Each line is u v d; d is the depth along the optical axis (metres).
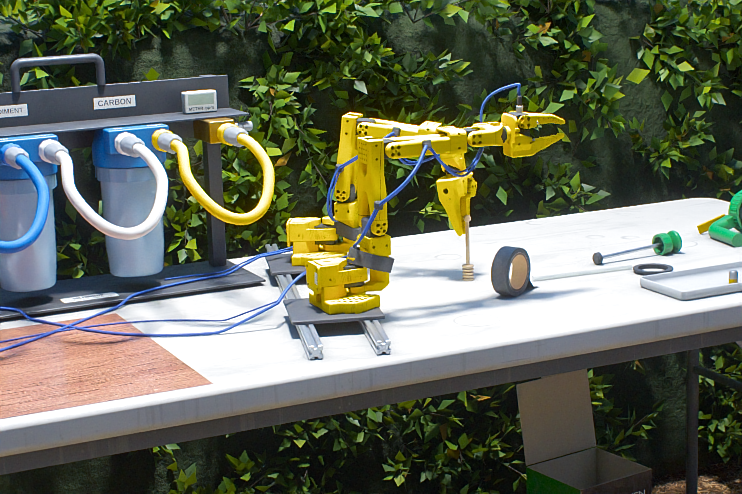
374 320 2.319
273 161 2.964
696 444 3.295
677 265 2.689
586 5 3.400
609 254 2.720
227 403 2.084
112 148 2.492
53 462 2.029
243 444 3.211
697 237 2.902
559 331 2.304
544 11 3.352
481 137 2.392
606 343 2.336
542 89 3.326
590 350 2.328
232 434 3.134
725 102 3.589
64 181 2.305
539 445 3.022
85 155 2.843
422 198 3.291
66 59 2.554
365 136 2.600
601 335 2.330
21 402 2.049
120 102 2.611
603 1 3.422
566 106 3.405
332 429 3.188
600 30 3.408
